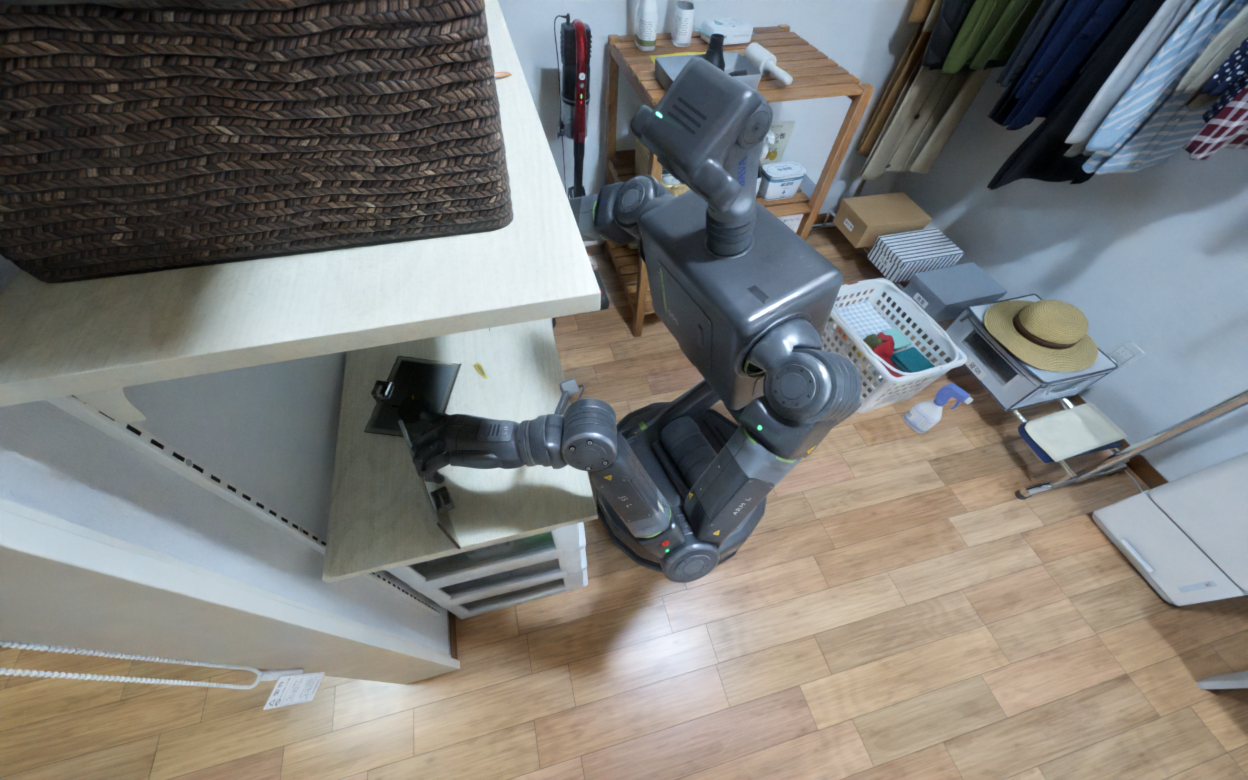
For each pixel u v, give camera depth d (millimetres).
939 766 1151
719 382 745
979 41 1478
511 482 738
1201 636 1342
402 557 665
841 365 557
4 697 1187
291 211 314
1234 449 1408
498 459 541
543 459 540
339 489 723
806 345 579
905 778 1136
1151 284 1521
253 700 1196
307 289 321
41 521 315
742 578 1406
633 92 1733
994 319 1630
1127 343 1605
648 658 1274
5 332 291
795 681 1251
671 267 675
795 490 1582
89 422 366
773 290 585
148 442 406
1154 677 1277
